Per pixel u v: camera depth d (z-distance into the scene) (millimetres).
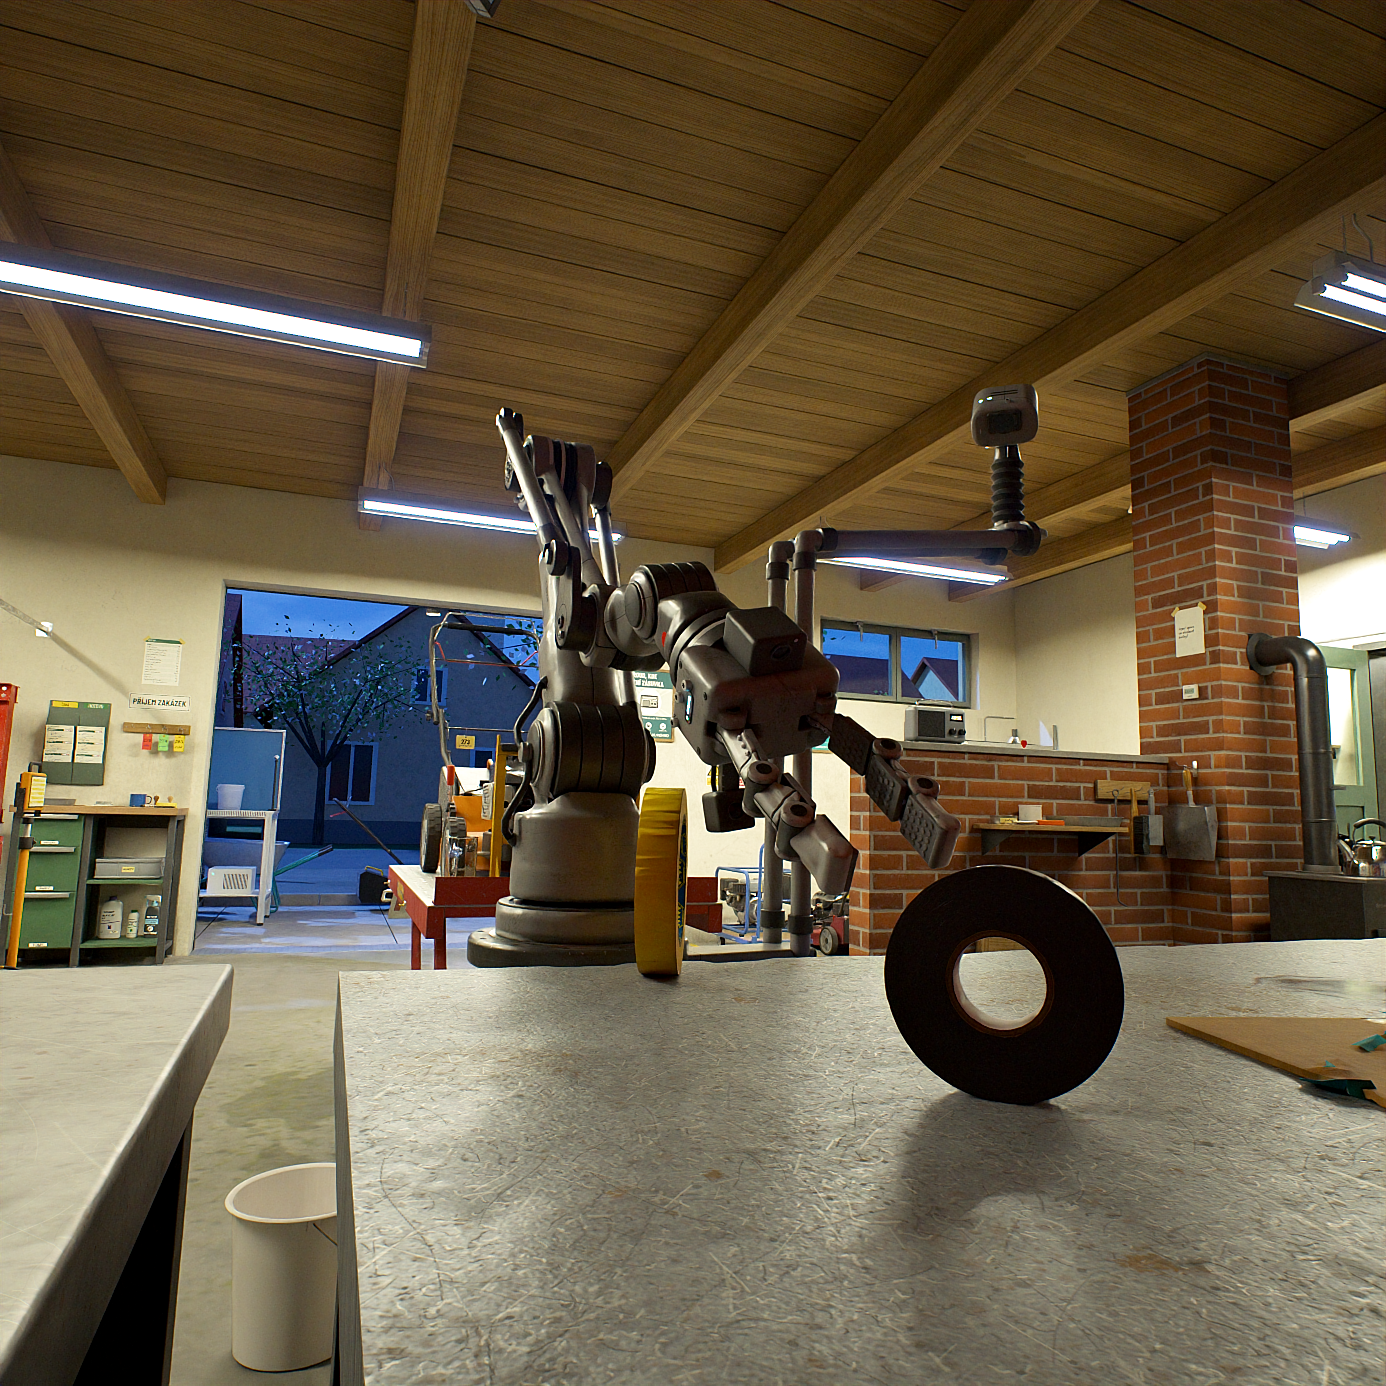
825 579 7978
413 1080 347
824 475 5932
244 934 7019
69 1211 231
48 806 5427
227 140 3053
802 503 6206
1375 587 5638
